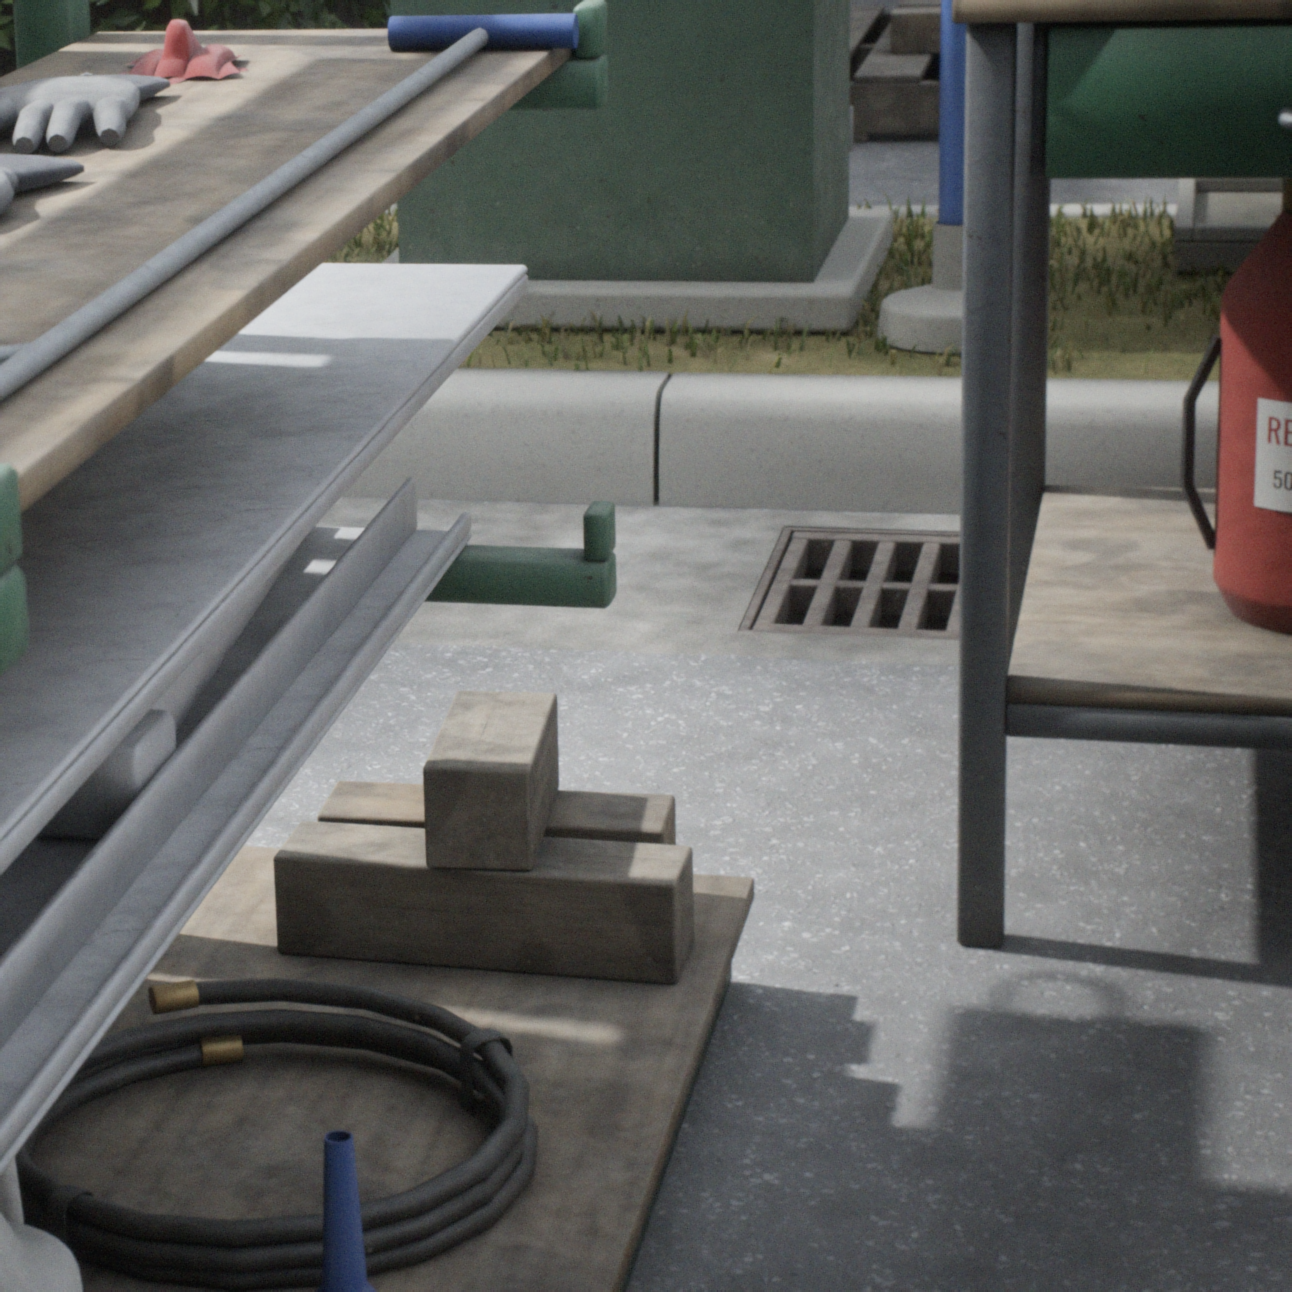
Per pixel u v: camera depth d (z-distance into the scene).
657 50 4.818
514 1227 2.405
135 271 1.746
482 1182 2.392
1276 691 2.971
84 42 2.703
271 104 2.350
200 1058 2.675
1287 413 3.052
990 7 2.841
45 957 1.916
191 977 2.854
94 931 2.005
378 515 2.679
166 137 2.237
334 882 2.856
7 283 1.805
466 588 2.745
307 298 2.889
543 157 4.905
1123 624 3.169
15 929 2.014
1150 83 2.834
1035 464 3.606
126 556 2.164
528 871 2.808
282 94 2.391
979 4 2.843
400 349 2.687
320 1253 2.320
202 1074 2.671
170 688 2.225
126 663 1.953
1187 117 2.833
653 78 4.830
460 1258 2.365
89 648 1.984
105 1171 2.519
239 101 2.370
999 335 2.931
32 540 2.210
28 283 1.802
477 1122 2.567
